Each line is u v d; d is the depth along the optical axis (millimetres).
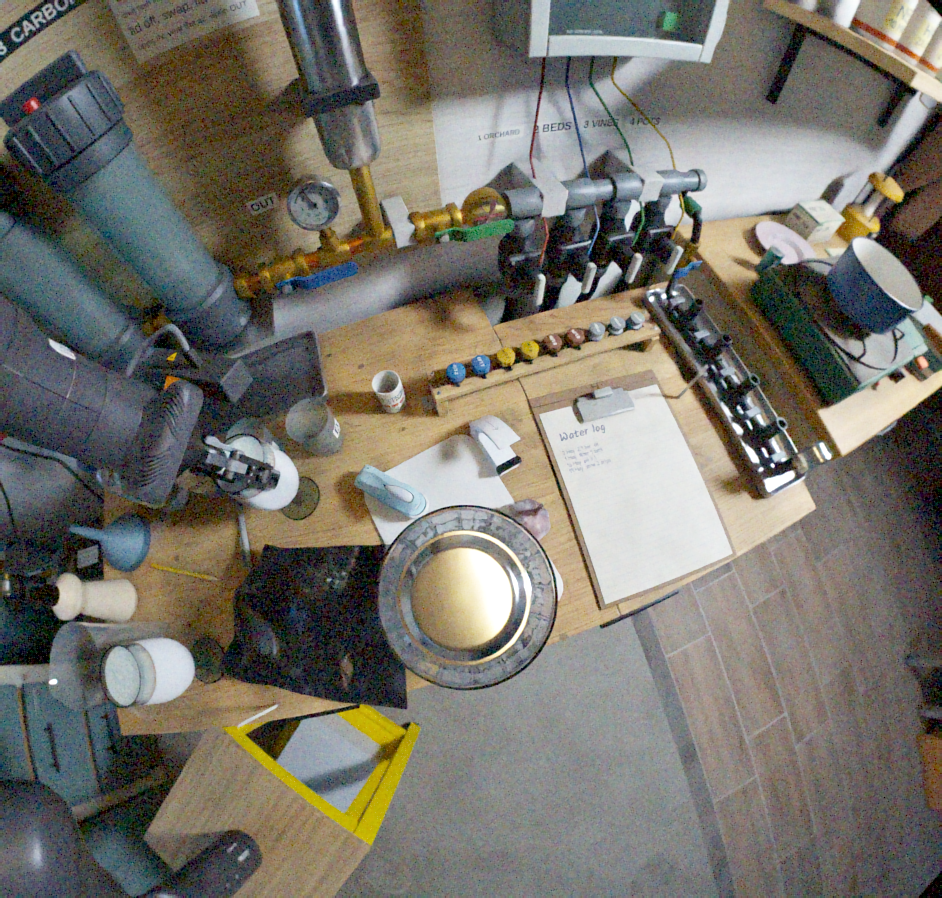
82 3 136
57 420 169
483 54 323
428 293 672
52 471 706
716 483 483
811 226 574
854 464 1218
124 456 222
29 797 103
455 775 986
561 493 501
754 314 546
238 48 240
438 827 916
